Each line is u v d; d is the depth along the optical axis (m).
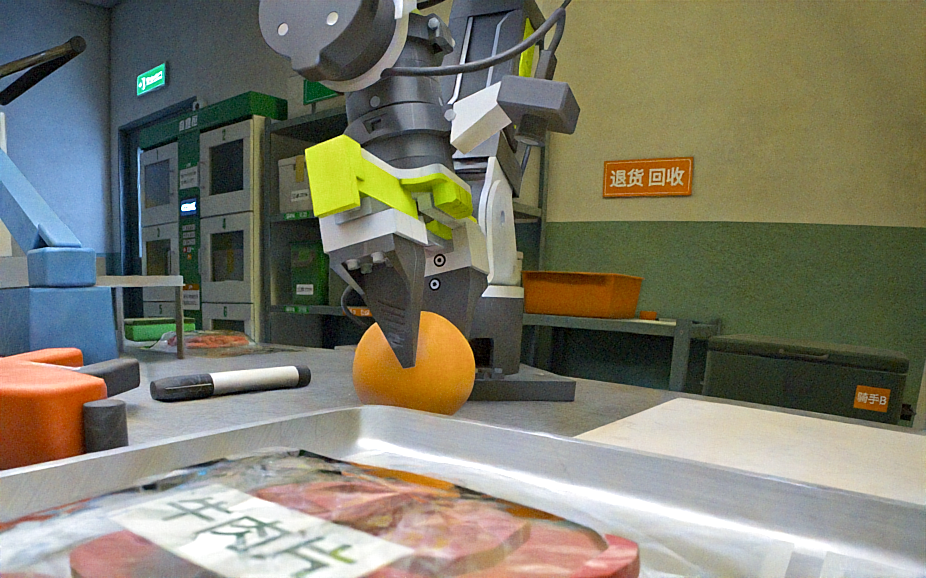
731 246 1.801
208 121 2.681
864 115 1.475
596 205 2.066
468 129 0.324
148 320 0.947
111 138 4.110
